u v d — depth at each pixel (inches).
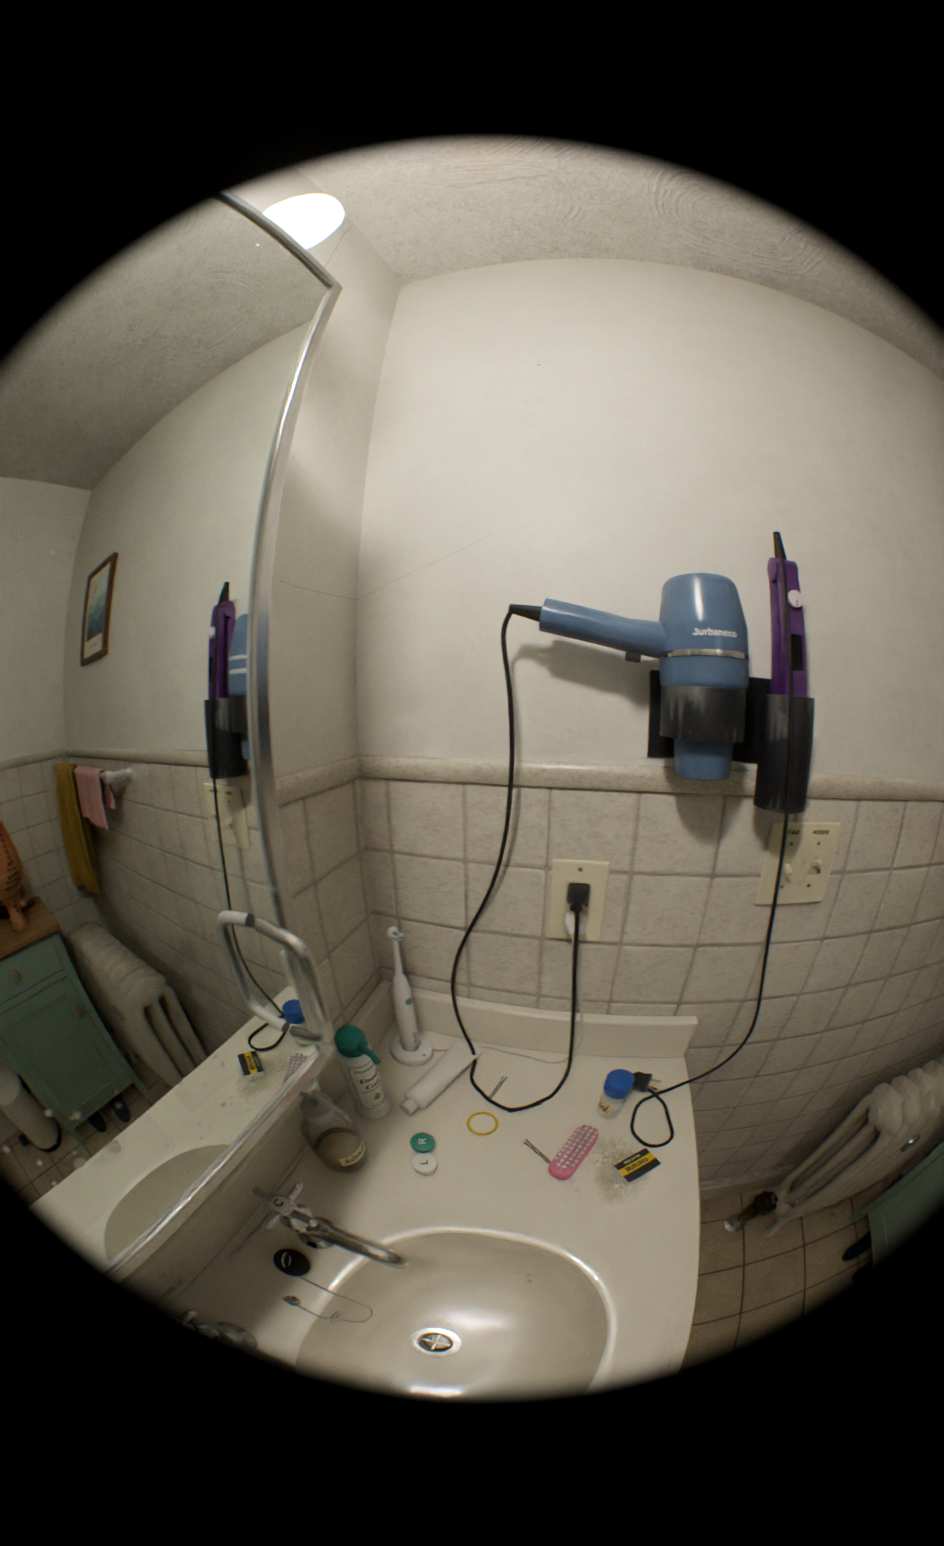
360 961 21.04
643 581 15.94
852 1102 15.83
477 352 14.93
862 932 15.12
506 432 15.90
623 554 15.92
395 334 15.53
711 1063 18.88
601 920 18.92
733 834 16.75
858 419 9.28
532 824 19.22
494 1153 13.32
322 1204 9.01
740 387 11.68
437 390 16.09
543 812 18.98
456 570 17.98
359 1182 10.83
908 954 13.98
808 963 16.37
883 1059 14.77
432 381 16.00
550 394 14.80
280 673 14.62
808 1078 17.02
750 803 16.31
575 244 8.84
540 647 17.69
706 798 16.87
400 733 20.15
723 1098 19.06
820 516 12.49
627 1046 19.17
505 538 17.11
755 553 14.15
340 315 10.79
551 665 17.71
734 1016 18.04
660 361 12.57
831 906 15.63
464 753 19.47
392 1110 15.84
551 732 18.24
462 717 19.18
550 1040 20.33
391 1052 19.90
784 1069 17.51
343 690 19.19
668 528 15.10
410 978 22.98
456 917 21.23
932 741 12.38
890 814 13.93
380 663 19.79
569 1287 5.80
